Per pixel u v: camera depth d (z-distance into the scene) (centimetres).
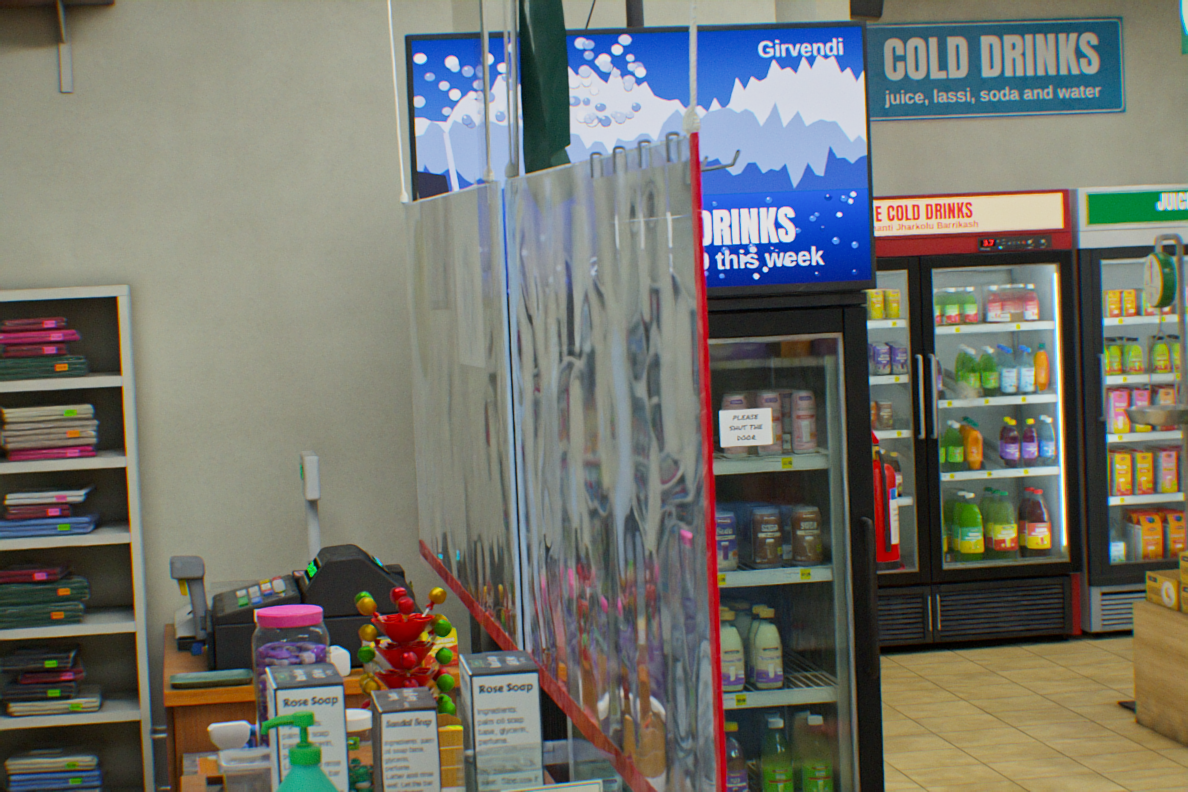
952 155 1237.8
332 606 544.5
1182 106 1254.1
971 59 1236.1
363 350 630.1
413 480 633.5
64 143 616.9
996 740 957.0
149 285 621.6
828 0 929.1
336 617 544.7
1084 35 1244.1
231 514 627.1
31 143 615.7
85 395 619.7
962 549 1174.4
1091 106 1246.3
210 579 627.1
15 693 591.5
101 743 612.8
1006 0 1238.3
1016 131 1242.1
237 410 626.2
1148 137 1252.3
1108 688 1053.0
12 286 616.7
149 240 621.1
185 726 527.3
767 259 550.6
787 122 549.8
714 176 548.0
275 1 622.9
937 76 1234.0
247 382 626.2
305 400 628.5
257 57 622.9
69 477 620.1
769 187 549.9
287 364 627.5
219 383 625.2
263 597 551.3
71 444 591.5
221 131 622.4
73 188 617.7
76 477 620.3
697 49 546.2
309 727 252.3
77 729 623.2
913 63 1231.9
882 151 1232.5
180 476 624.9
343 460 630.6
